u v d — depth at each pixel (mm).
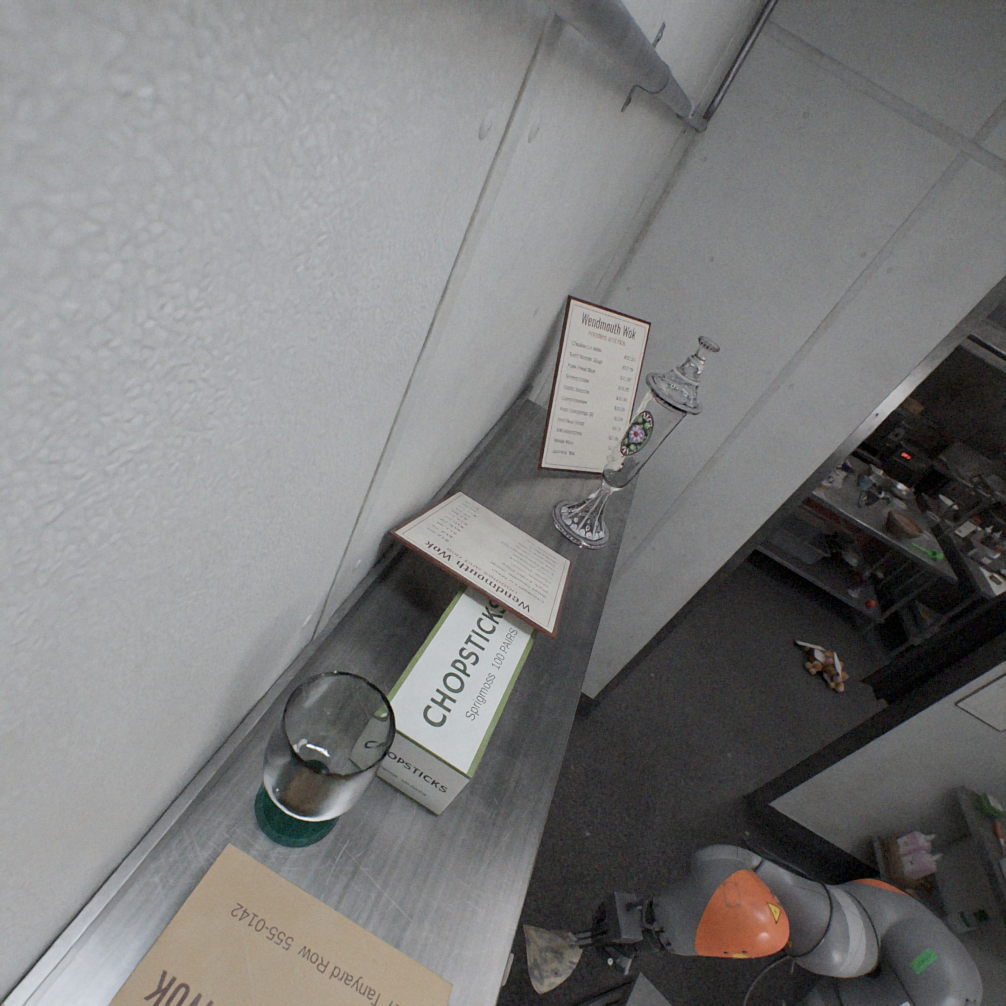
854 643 4891
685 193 1796
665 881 2642
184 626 289
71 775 264
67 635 202
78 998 377
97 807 314
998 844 2321
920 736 2528
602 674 2923
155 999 367
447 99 240
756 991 2463
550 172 454
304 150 176
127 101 119
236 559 302
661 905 1006
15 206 110
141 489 195
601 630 2780
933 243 1673
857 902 1017
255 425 242
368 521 542
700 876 986
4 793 220
